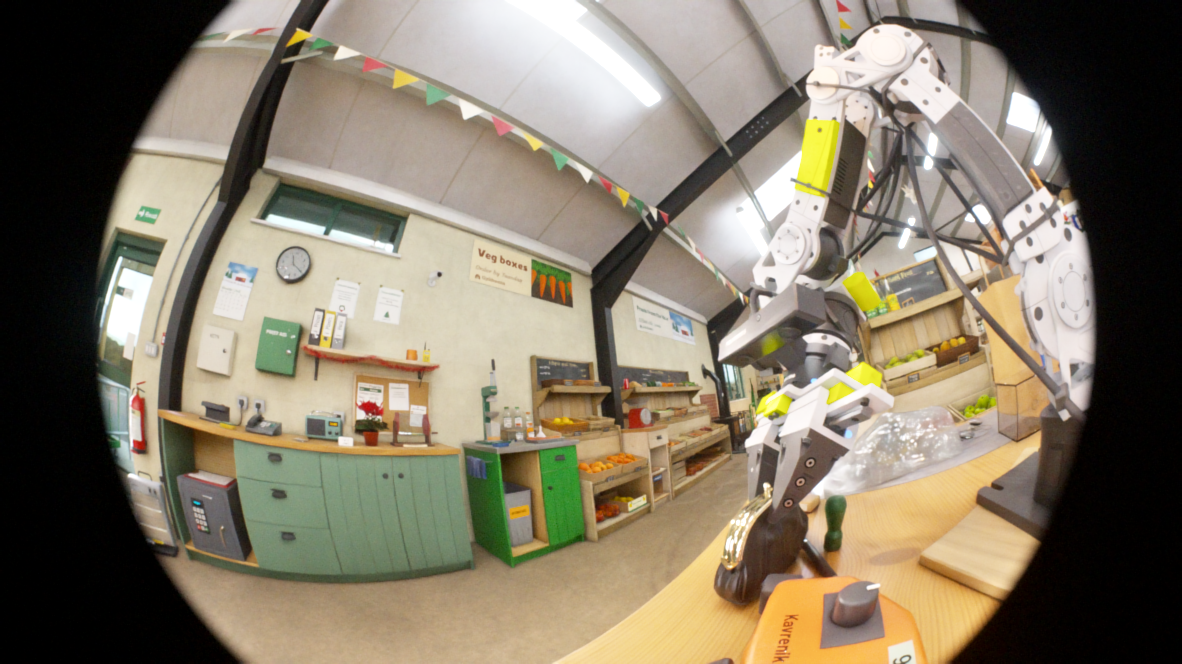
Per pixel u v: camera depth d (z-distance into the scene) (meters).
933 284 1.069
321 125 1.173
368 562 0.839
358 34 0.721
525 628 0.731
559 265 3.426
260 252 1.068
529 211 2.849
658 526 1.970
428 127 1.716
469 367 2.247
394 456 1.237
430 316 2.109
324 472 0.904
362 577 0.785
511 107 1.858
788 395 0.188
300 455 0.834
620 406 3.159
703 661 0.066
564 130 2.207
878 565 0.081
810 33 1.345
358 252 1.732
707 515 2.013
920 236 5.136
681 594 0.146
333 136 1.319
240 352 0.882
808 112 2.447
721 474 3.297
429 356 1.890
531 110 1.942
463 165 2.151
